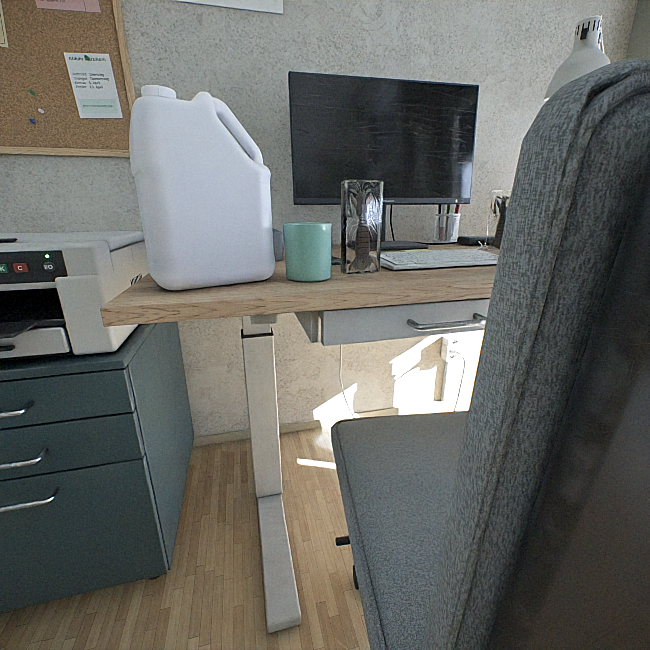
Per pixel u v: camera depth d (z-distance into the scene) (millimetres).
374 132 946
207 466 1216
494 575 186
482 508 172
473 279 578
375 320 535
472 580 195
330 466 1211
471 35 1127
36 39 869
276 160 1096
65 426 632
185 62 965
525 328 134
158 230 464
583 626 168
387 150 965
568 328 131
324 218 1187
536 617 160
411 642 332
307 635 730
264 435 974
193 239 483
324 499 1073
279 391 1342
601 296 125
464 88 969
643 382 110
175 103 444
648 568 154
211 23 953
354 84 908
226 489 1115
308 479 1154
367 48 1065
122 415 652
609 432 119
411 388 1493
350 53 1057
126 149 982
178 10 928
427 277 598
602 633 172
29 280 574
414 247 990
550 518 140
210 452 1286
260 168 509
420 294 527
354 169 958
